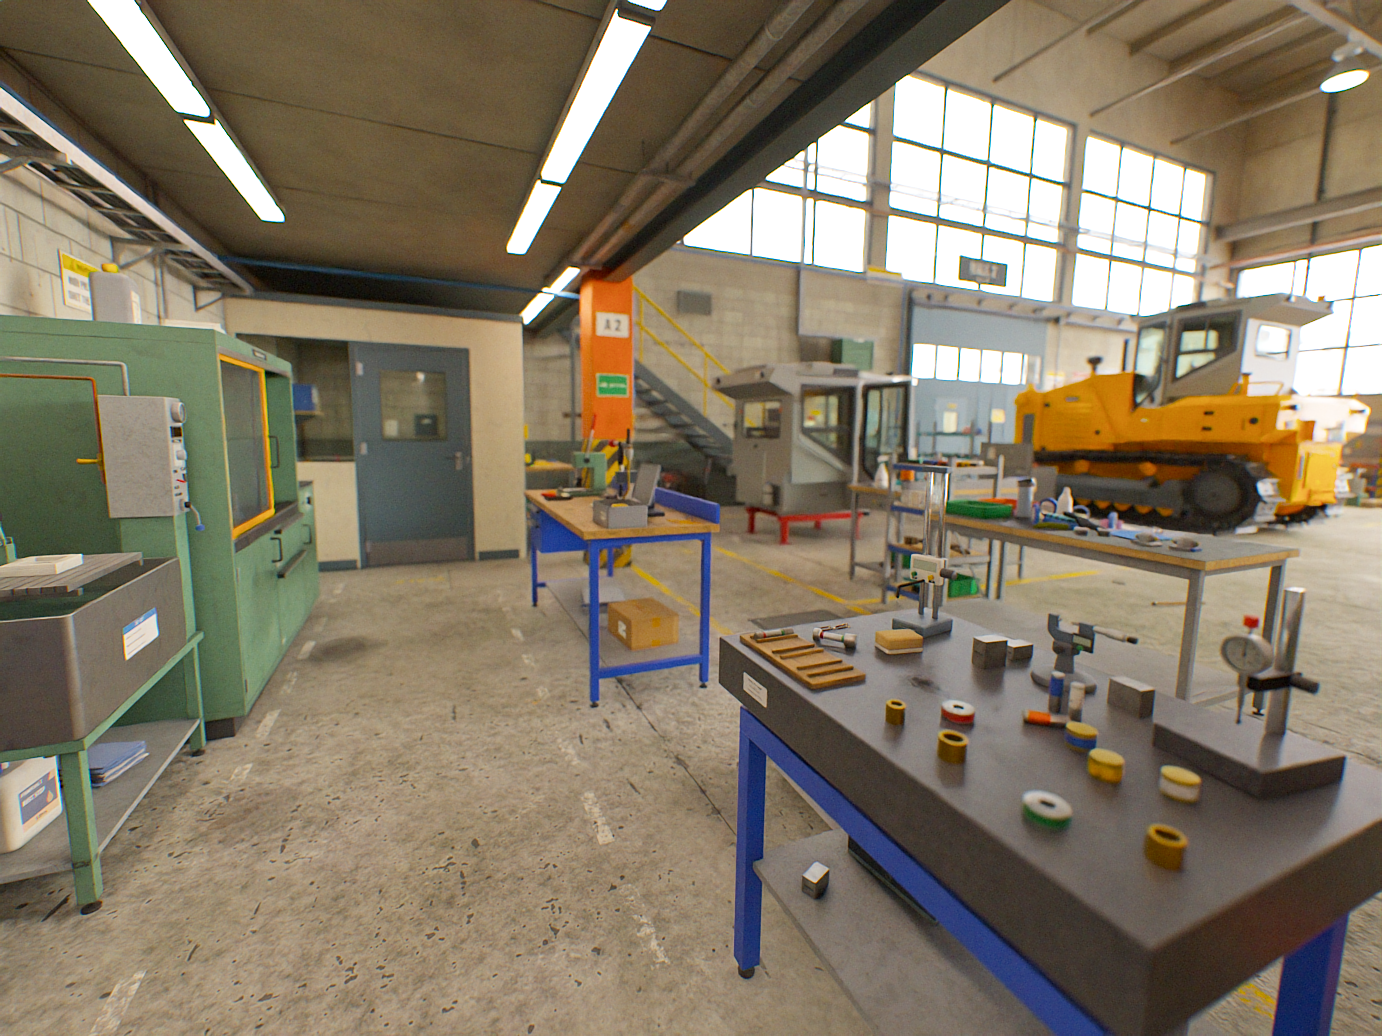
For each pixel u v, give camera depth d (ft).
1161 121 47.209
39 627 5.007
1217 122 50.140
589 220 14.001
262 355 10.048
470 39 7.509
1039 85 41.503
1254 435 25.001
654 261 31.791
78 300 9.422
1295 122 49.086
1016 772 2.910
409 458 18.658
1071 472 34.273
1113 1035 2.199
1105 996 2.058
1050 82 41.891
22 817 5.503
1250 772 2.752
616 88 8.538
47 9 7.091
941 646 4.614
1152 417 28.538
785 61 7.197
